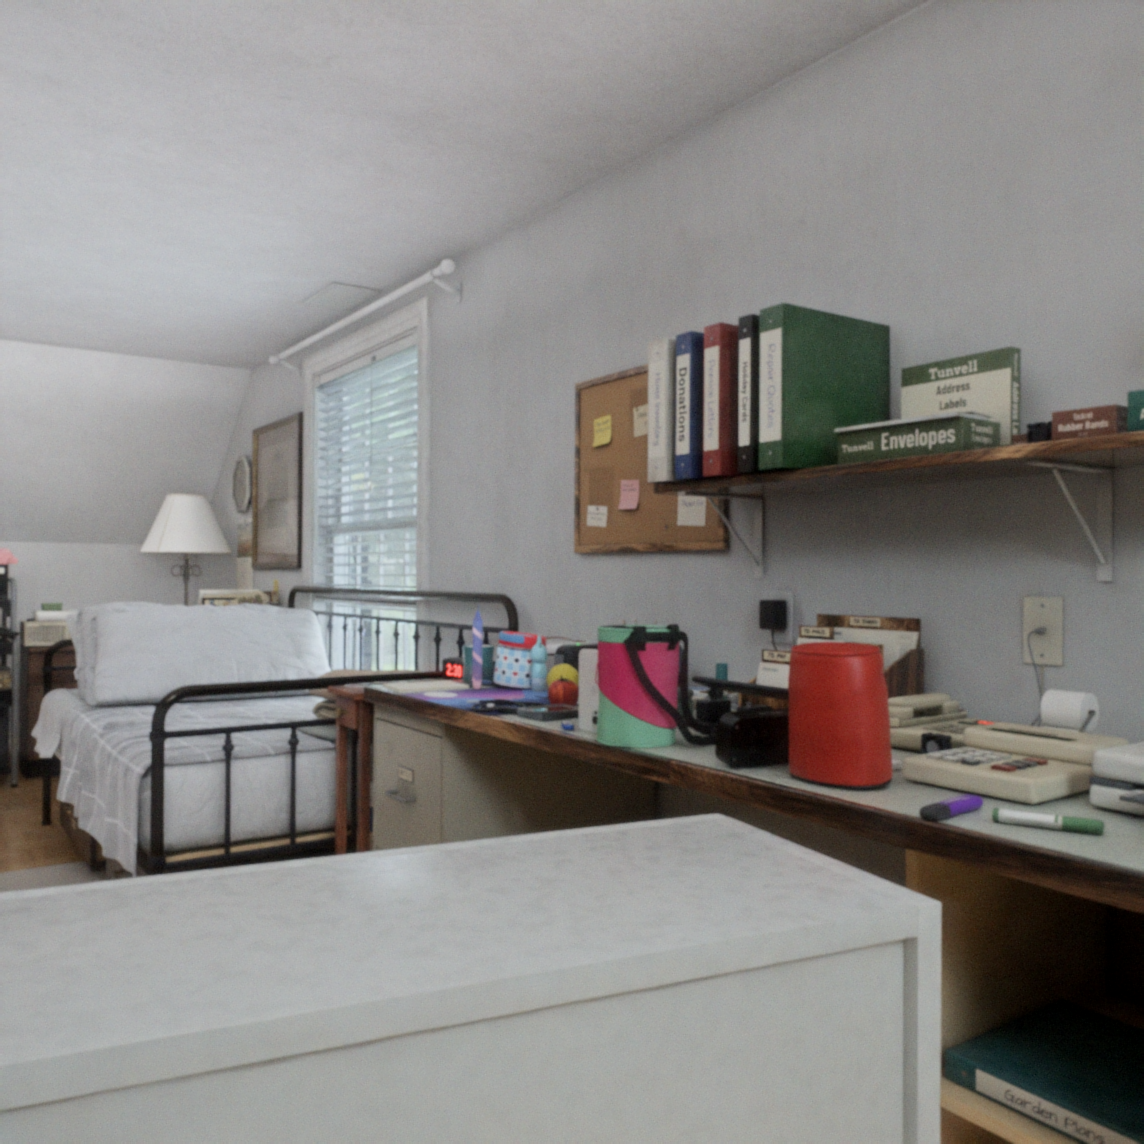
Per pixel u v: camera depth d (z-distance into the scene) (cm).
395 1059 67.1
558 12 192.9
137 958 71.5
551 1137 71.8
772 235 221.0
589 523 275.1
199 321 432.7
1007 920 140.2
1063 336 166.1
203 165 266.6
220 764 257.8
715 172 236.4
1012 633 173.2
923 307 188.6
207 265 353.6
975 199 179.7
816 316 182.7
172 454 561.5
